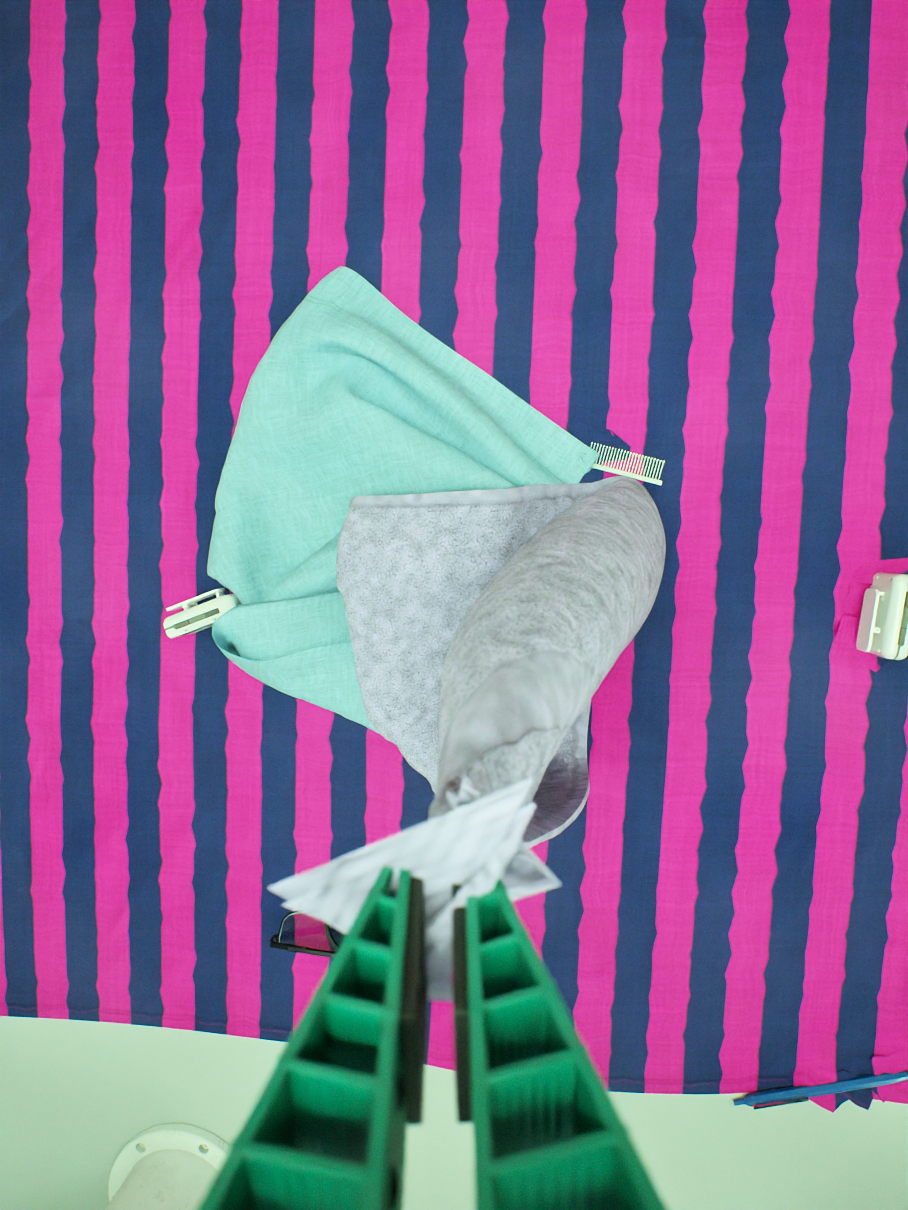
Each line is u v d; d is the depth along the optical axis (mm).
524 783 110
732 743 548
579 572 276
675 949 565
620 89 522
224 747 588
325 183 549
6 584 597
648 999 570
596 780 558
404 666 516
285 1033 602
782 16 509
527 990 86
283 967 598
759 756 546
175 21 551
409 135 540
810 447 529
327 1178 66
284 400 545
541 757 177
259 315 561
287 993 599
